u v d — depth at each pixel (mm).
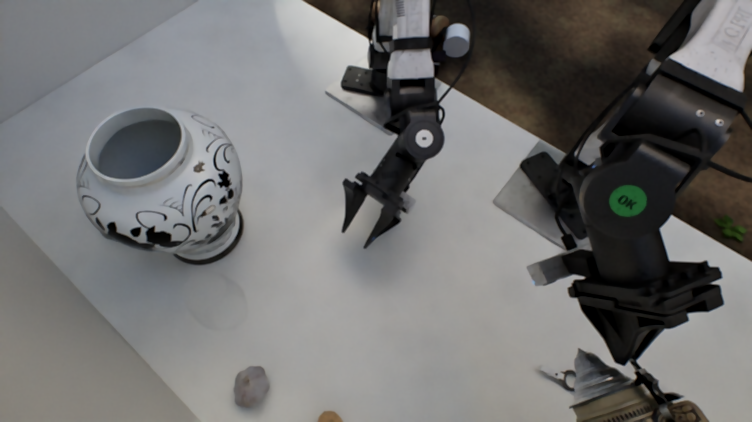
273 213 798
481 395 654
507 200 812
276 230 781
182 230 550
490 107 1977
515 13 2306
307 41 1026
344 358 676
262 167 847
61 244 758
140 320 697
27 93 893
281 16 1067
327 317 707
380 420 634
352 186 596
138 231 531
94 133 535
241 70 974
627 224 294
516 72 2090
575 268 431
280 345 683
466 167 859
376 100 926
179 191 535
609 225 298
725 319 720
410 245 773
